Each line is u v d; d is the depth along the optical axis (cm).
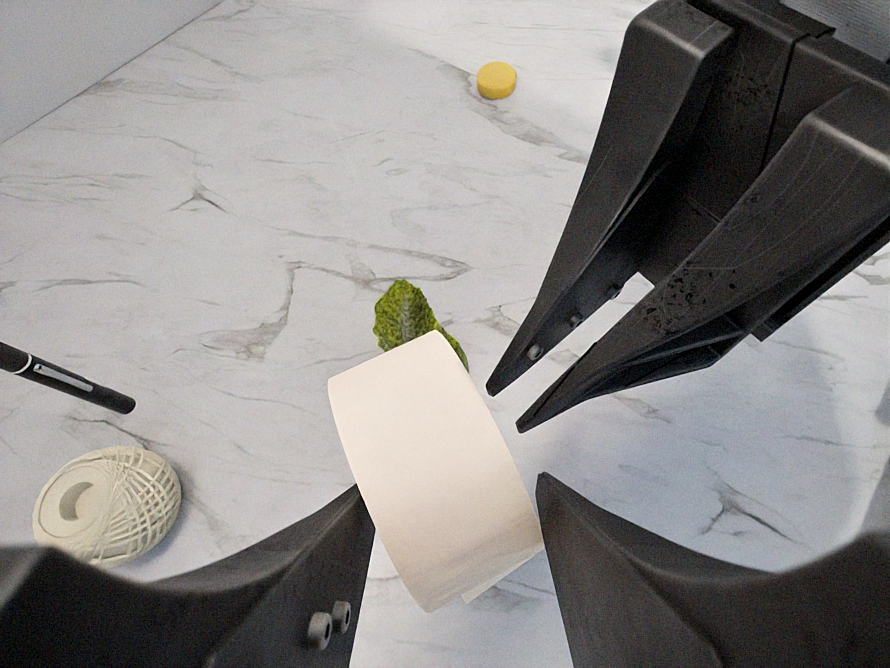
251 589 6.3
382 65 55.6
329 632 8.6
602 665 8.9
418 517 11.7
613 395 36.5
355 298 41.7
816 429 34.6
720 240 10.6
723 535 31.9
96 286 43.8
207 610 5.3
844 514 32.0
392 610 31.0
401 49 56.7
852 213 8.4
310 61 56.7
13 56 50.0
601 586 8.7
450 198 46.1
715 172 12.2
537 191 45.9
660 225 15.4
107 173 50.2
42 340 41.6
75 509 29.8
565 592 11.3
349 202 46.6
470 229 44.3
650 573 6.8
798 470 33.4
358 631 30.6
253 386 38.5
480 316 40.2
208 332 41.0
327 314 41.1
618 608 7.9
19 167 51.3
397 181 47.5
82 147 52.2
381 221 45.4
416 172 47.9
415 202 46.2
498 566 13.1
